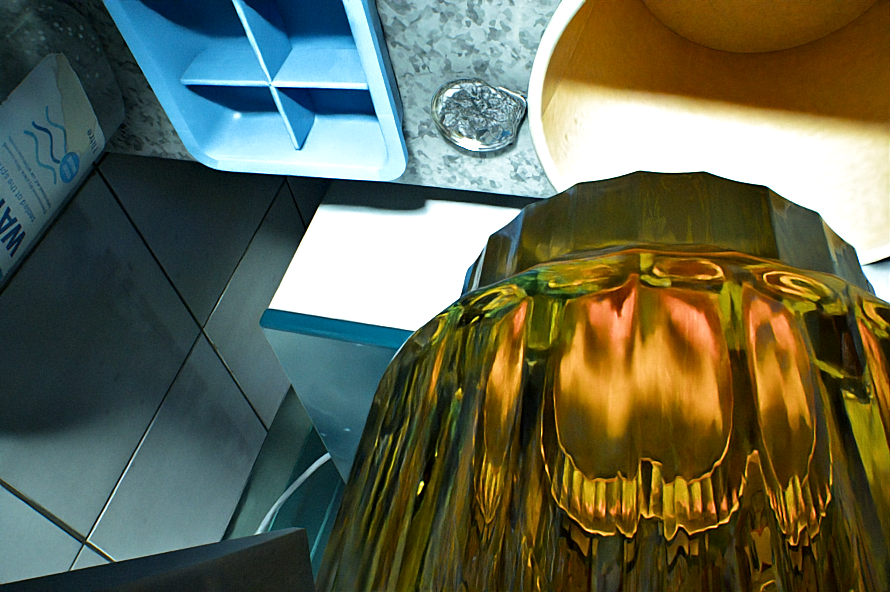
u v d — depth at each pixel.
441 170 0.384
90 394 0.556
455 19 0.311
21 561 0.513
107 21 0.364
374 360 0.389
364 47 0.292
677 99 0.265
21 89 0.331
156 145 0.429
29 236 0.355
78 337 0.536
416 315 0.385
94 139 0.383
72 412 0.540
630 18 0.265
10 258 0.345
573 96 0.227
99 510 0.584
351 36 0.328
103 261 0.549
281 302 0.401
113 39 0.372
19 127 0.331
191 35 0.346
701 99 0.267
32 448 0.509
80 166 0.378
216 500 0.753
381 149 0.350
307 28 0.331
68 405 0.536
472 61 0.326
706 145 0.257
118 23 0.317
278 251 0.806
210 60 0.348
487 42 0.316
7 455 0.489
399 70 0.340
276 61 0.330
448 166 0.380
